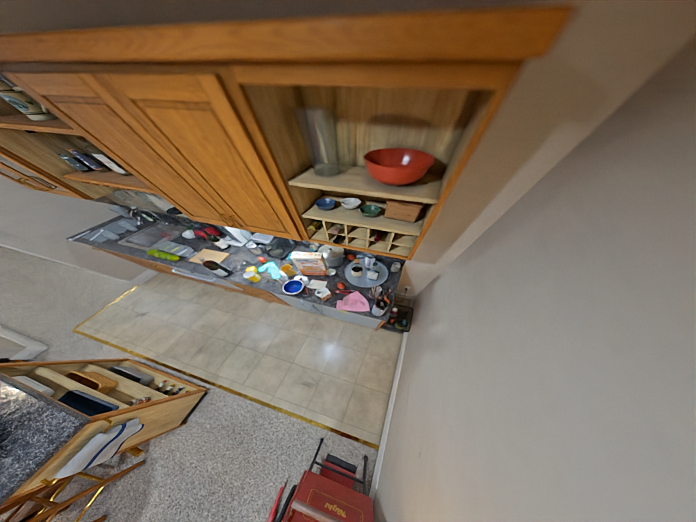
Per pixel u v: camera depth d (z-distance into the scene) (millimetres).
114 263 2020
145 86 445
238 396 1516
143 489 1180
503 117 518
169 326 1925
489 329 619
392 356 1728
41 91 541
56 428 784
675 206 289
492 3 368
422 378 1029
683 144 305
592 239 394
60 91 523
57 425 790
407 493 757
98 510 1124
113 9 528
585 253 398
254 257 1495
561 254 454
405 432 994
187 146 587
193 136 545
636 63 386
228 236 1642
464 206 818
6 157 1007
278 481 1204
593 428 290
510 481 383
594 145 472
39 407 832
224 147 552
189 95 437
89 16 558
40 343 1794
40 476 747
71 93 520
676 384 231
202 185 758
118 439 903
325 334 1870
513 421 423
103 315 2009
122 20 546
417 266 1426
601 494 259
